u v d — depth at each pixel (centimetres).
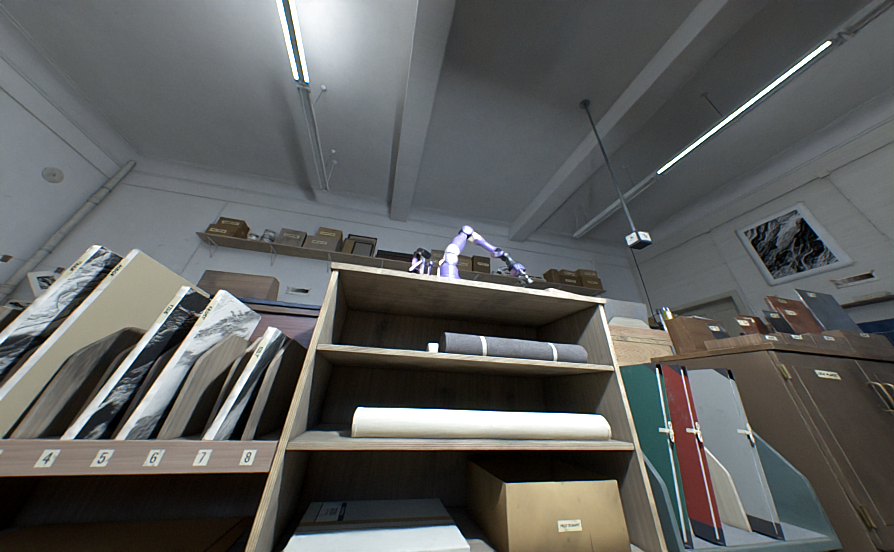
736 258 407.1
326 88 307.6
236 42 270.8
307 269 403.9
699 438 90.1
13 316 67.1
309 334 126.4
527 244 542.1
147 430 63.0
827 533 85.8
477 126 344.5
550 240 558.8
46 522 75.9
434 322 133.5
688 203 459.9
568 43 261.5
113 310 73.5
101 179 380.5
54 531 70.6
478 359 84.5
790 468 95.5
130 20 257.7
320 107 329.3
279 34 263.4
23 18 259.3
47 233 332.6
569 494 77.1
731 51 262.5
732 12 215.9
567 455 108.7
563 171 389.3
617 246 587.3
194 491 85.8
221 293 75.9
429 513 82.9
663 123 331.7
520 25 250.3
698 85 291.2
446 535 70.0
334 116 339.3
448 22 228.2
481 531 82.3
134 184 402.4
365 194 469.3
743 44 257.1
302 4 242.4
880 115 301.1
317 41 267.5
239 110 336.7
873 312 285.2
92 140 360.2
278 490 63.1
